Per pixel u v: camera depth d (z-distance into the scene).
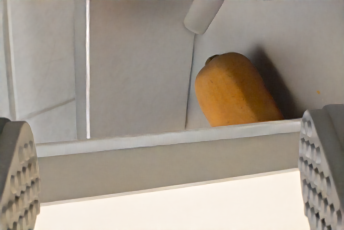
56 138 0.573
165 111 0.601
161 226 0.218
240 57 0.503
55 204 0.179
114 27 0.509
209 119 0.506
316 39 0.458
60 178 0.185
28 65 0.511
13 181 0.113
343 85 0.452
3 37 0.482
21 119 0.537
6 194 0.110
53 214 0.206
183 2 0.538
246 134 0.201
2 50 0.488
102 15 0.495
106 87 0.540
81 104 0.547
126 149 0.195
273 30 0.490
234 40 0.530
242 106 0.487
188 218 0.218
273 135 0.203
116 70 0.536
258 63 0.517
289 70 0.491
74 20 0.506
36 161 0.132
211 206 0.217
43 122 0.554
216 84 0.495
